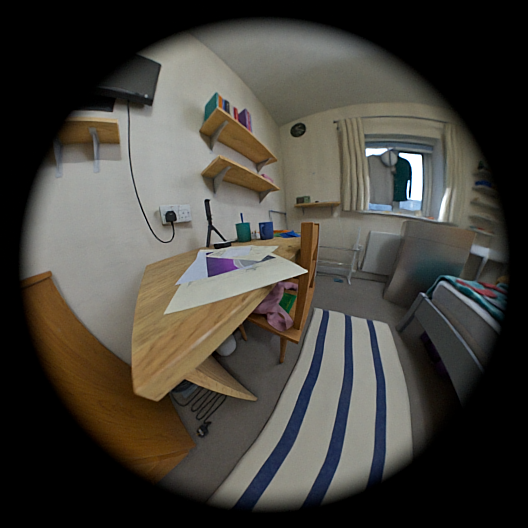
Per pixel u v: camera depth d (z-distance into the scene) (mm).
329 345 553
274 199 1198
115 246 198
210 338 67
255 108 542
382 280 1055
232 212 699
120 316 211
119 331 196
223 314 85
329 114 584
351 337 555
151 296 108
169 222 352
